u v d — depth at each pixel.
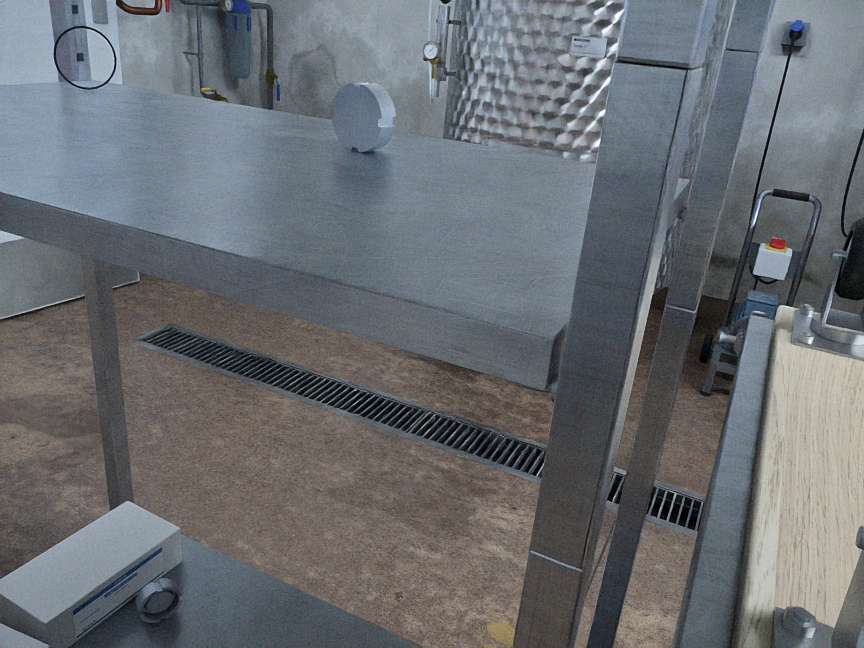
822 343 0.682
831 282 0.699
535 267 0.420
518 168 0.685
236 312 2.649
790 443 0.514
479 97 2.081
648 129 0.282
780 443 0.513
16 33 2.193
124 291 2.740
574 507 0.355
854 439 0.527
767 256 2.371
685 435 2.113
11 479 1.679
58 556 1.104
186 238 0.415
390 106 0.675
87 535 1.150
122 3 2.536
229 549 1.528
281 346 2.425
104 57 2.441
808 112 2.577
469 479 1.826
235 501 1.672
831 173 2.607
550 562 0.372
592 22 1.860
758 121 2.655
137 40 2.802
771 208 2.732
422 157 0.696
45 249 2.464
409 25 3.124
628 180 0.292
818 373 0.626
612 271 0.307
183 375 2.190
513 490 1.799
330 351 2.421
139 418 1.956
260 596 1.155
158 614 1.099
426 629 1.376
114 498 1.274
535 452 1.986
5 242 2.346
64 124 0.697
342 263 0.398
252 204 0.493
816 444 0.516
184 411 2.006
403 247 0.434
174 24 2.944
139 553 1.123
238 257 0.398
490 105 2.055
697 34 0.264
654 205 0.291
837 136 2.562
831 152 2.586
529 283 0.394
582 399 0.333
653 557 1.616
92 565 1.092
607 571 0.864
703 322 2.943
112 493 1.271
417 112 3.241
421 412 2.122
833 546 0.413
